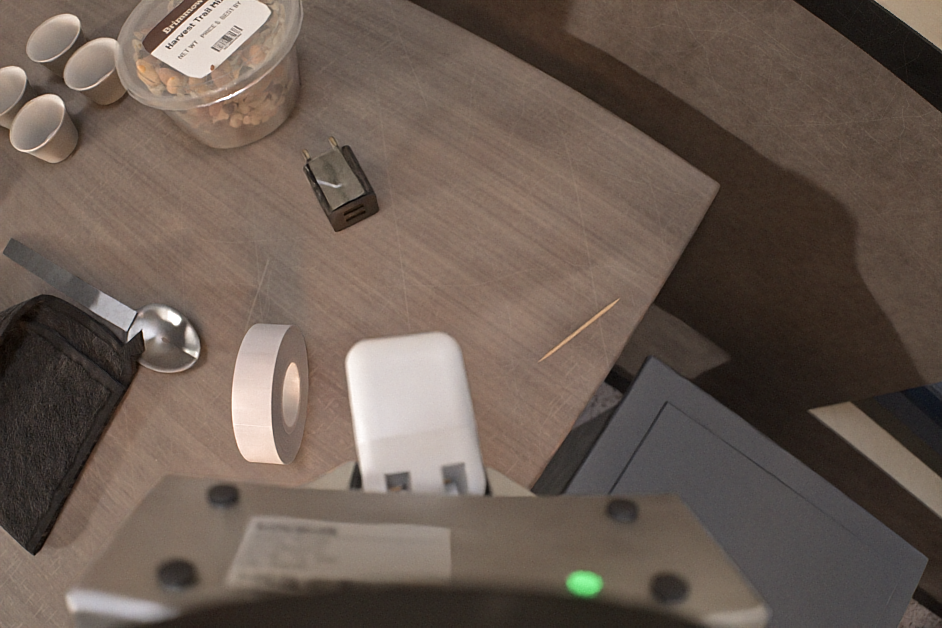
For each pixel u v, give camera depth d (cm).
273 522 9.2
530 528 9.8
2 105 35.4
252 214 35.0
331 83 37.5
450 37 38.9
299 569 8.1
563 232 35.6
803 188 39.5
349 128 36.7
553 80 38.3
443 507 10.3
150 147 35.9
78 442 30.3
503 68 38.4
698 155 44.5
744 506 48.0
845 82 29.2
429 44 38.6
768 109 35.5
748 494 48.3
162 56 29.2
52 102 33.8
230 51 29.4
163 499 9.4
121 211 34.7
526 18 42.6
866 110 29.7
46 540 29.5
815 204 39.9
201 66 29.1
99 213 34.6
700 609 7.6
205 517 9.1
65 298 33.1
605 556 9.0
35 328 31.3
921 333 42.2
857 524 48.4
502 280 34.7
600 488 48.5
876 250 38.9
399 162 36.2
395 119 37.0
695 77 37.5
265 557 8.2
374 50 38.3
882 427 69.1
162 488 9.8
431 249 35.0
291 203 35.3
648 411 50.2
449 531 9.6
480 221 35.5
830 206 38.9
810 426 72.3
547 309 34.4
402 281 34.4
